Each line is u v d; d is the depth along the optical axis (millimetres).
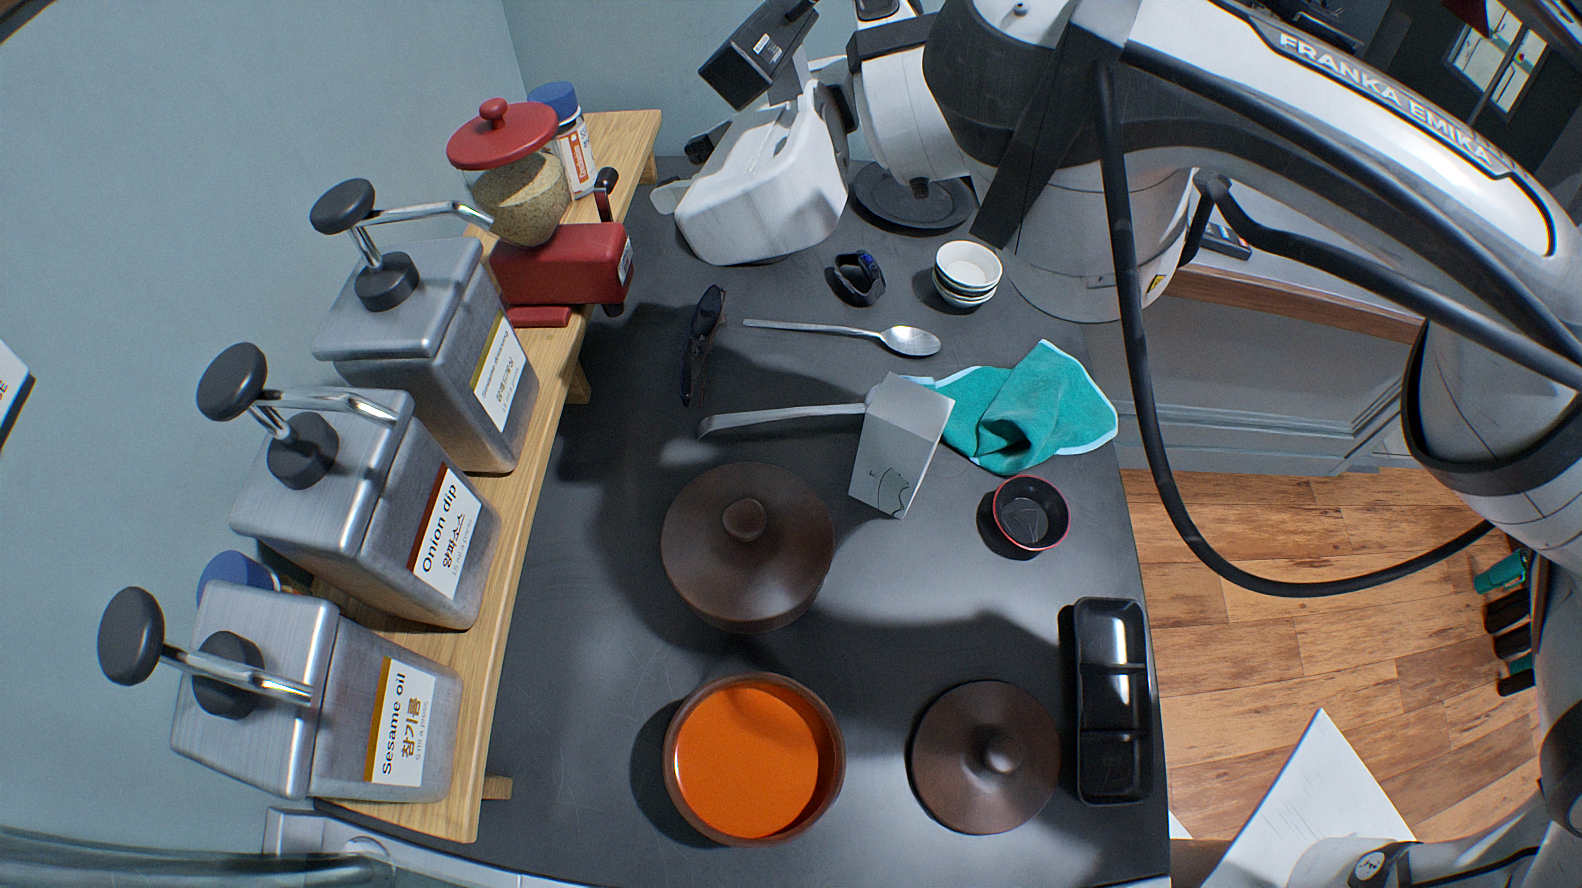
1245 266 653
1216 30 127
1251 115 114
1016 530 532
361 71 415
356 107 423
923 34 260
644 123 722
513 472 456
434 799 309
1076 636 465
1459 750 1050
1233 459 1510
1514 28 1573
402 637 383
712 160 322
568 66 724
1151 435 192
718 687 389
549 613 493
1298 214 741
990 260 658
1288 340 1088
